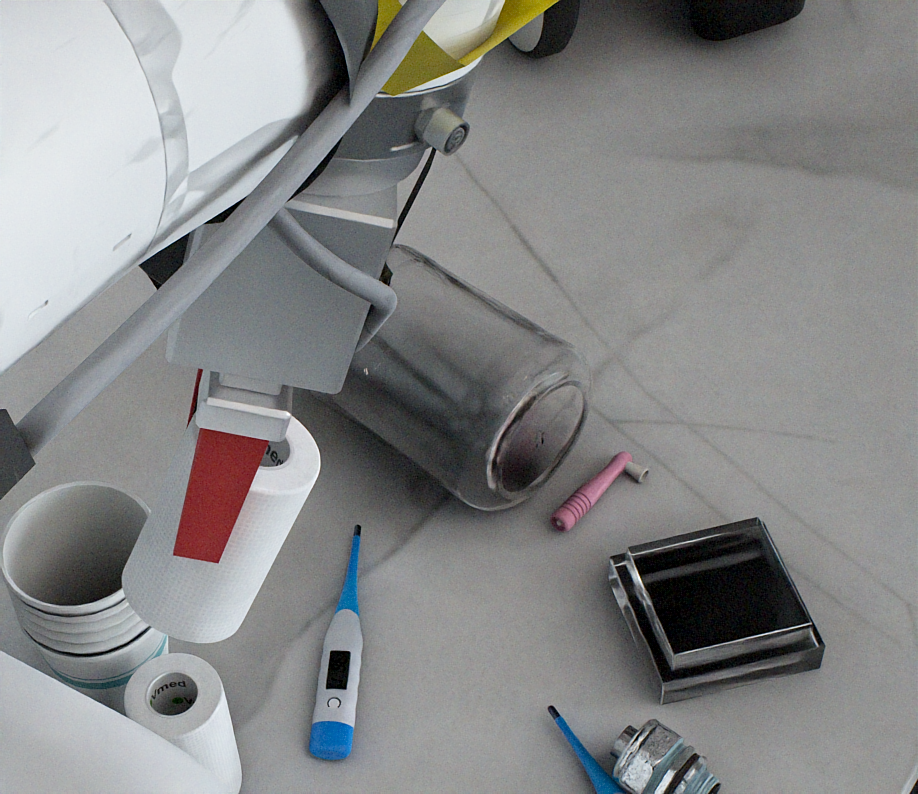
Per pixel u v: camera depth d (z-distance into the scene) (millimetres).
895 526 873
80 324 1041
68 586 845
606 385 954
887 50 1083
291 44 338
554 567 888
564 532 900
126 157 312
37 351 1033
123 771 505
